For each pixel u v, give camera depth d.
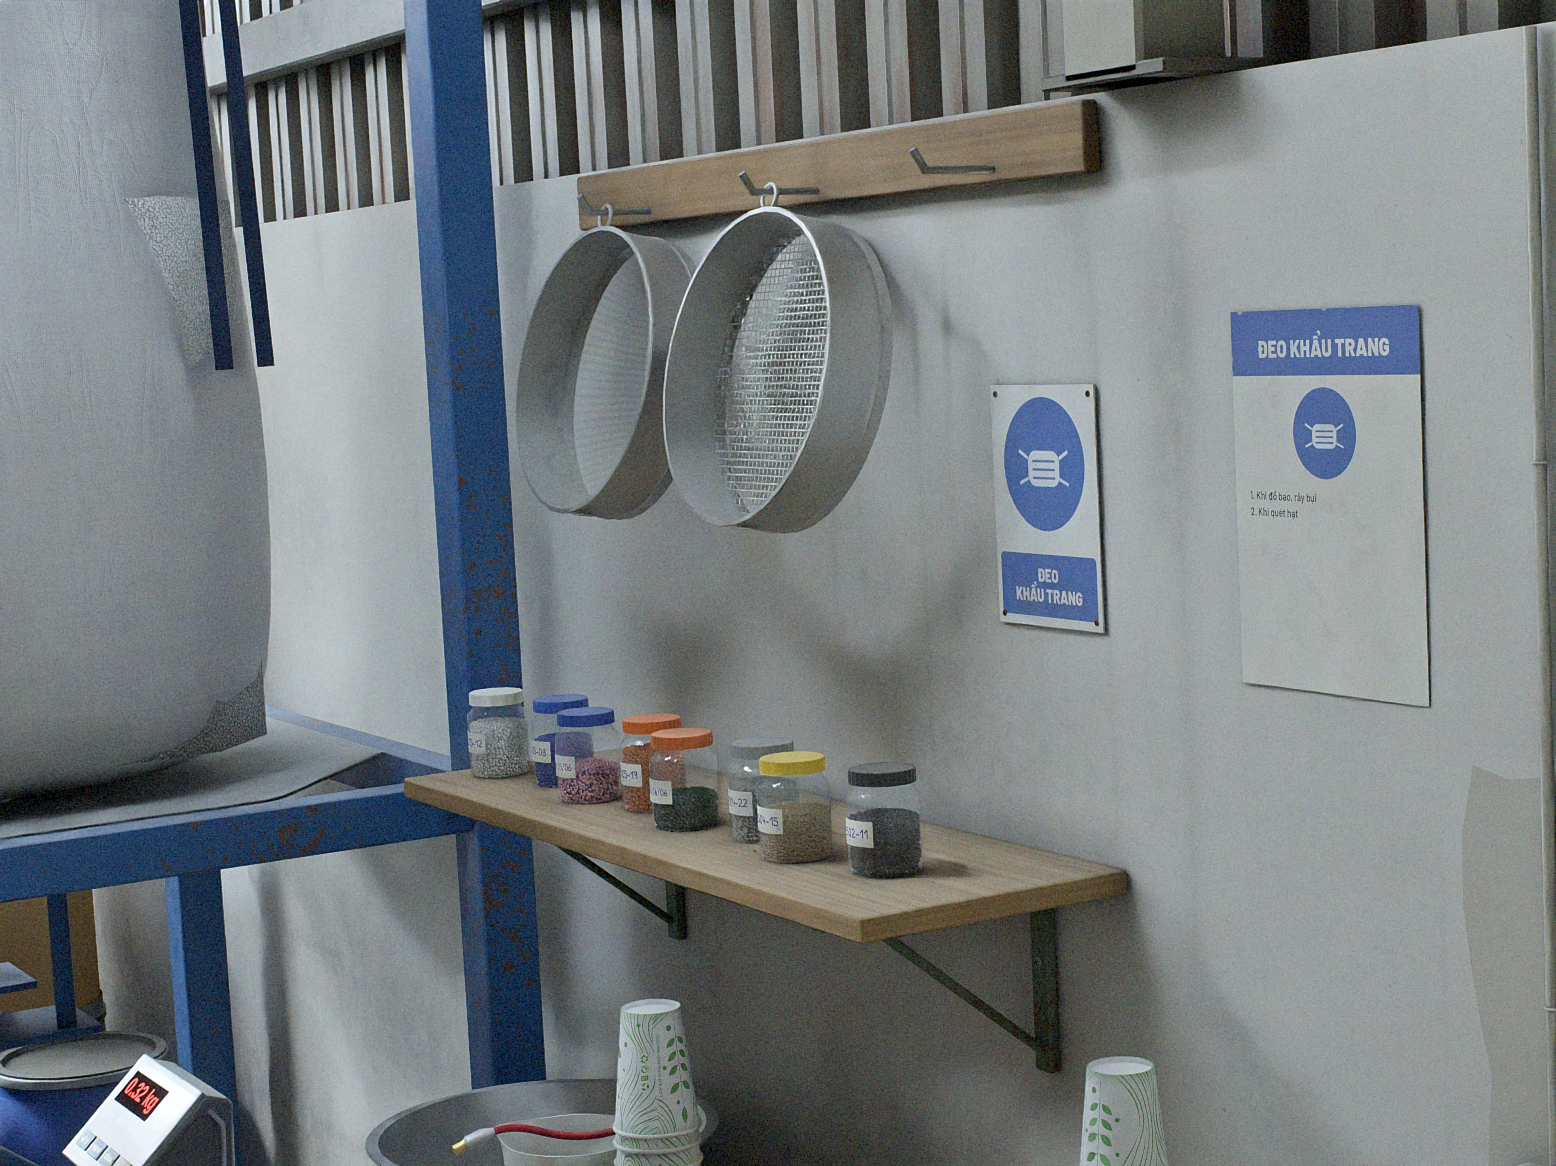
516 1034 3.207
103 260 3.081
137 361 3.097
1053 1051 2.411
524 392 2.988
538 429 2.986
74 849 2.934
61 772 3.117
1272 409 2.092
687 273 2.798
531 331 2.982
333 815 3.084
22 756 3.069
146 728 3.142
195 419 3.166
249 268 3.255
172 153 3.203
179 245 3.158
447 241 3.102
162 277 3.147
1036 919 2.408
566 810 2.718
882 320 2.476
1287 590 2.097
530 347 2.988
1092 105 2.238
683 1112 2.409
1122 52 2.115
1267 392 2.095
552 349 3.001
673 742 2.564
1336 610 2.051
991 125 2.344
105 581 3.071
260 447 3.341
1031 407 2.359
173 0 3.196
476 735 2.931
